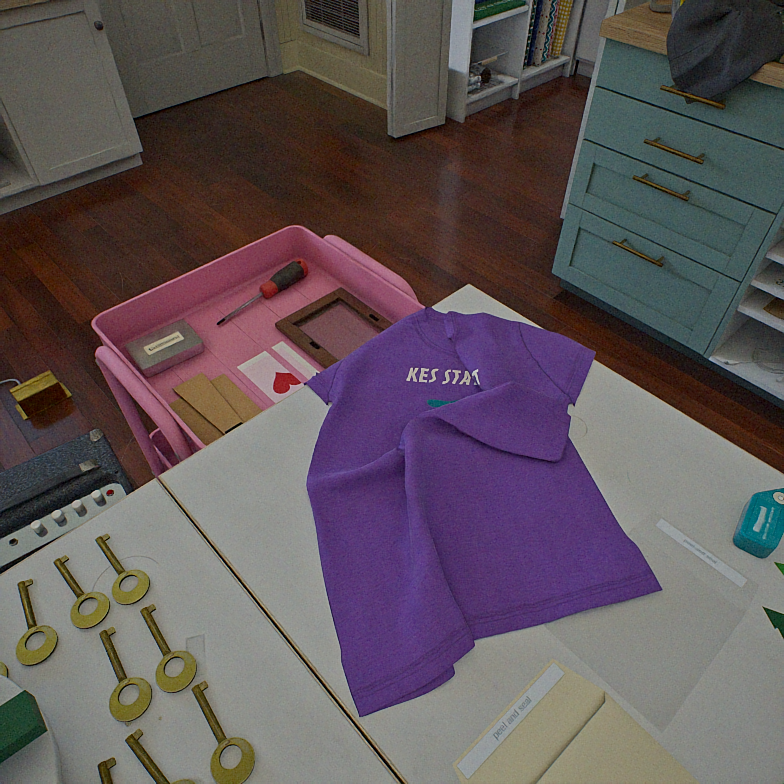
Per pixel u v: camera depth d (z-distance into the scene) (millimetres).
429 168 2881
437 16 2781
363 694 503
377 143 3058
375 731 486
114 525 613
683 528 610
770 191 1501
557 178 2814
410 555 580
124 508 626
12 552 1151
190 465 663
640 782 459
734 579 572
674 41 1455
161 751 477
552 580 570
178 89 3324
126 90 3144
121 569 573
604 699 502
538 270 2334
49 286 2273
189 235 2502
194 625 544
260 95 3466
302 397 731
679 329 1894
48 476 1246
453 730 486
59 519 1190
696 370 1967
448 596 539
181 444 793
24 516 1190
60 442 1773
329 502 626
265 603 558
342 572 574
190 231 2522
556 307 2183
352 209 2635
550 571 576
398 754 475
